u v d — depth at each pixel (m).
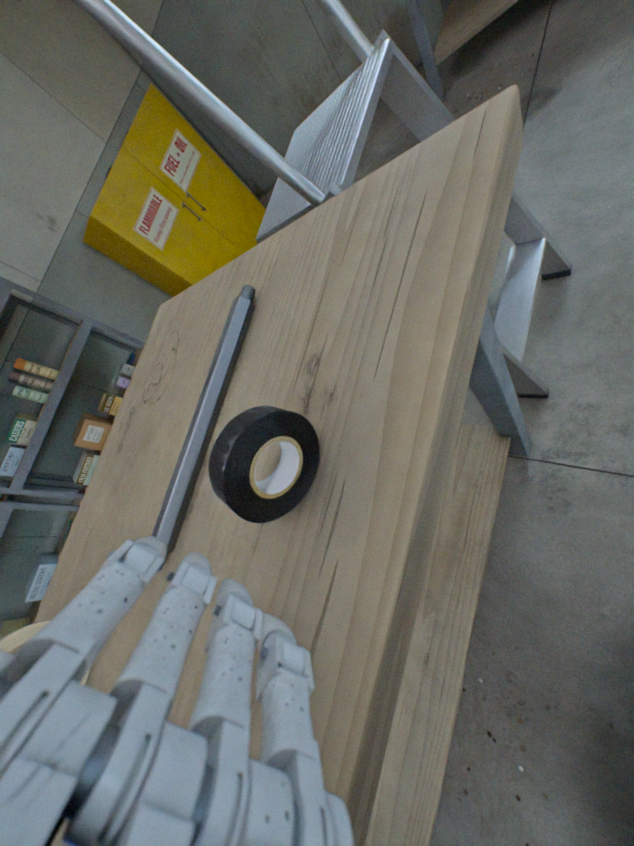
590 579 0.641
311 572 0.166
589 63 1.005
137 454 0.461
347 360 0.198
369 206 0.235
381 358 0.178
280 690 0.077
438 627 0.630
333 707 0.134
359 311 0.205
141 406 0.534
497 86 1.259
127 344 2.321
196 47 1.960
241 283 0.378
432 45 1.640
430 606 0.653
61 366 1.859
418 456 0.143
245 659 0.077
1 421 1.866
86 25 1.931
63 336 2.035
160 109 1.913
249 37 1.833
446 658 0.604
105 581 0.073
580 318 0.799
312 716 0.140
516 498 0.775
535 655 0.663
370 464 0.161
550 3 1.199
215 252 2.297
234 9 1.732
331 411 0.194
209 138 2.550
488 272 0.173
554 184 0.961
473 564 0.622
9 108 1.734
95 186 2.062
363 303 0.205
